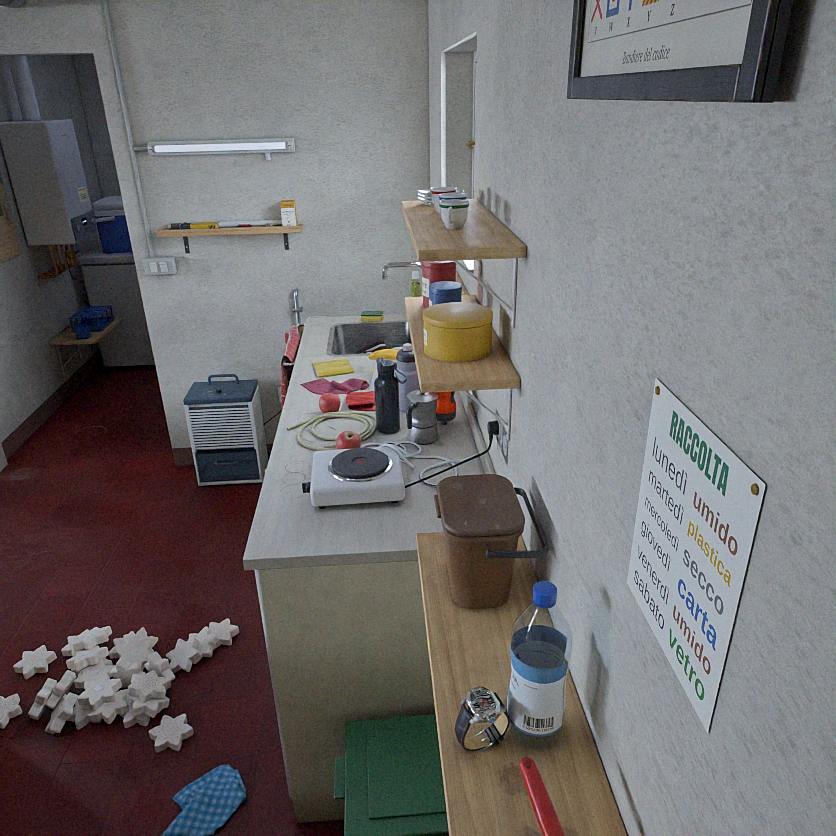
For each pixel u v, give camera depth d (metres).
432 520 1.613
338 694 1.683
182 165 3.077
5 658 2.462
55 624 2.617
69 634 2.567
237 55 2.906
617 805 0.879
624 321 0.772
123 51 2.871
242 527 3.182
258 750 2.093
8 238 3.932
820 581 0.443
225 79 2.941
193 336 3.422
